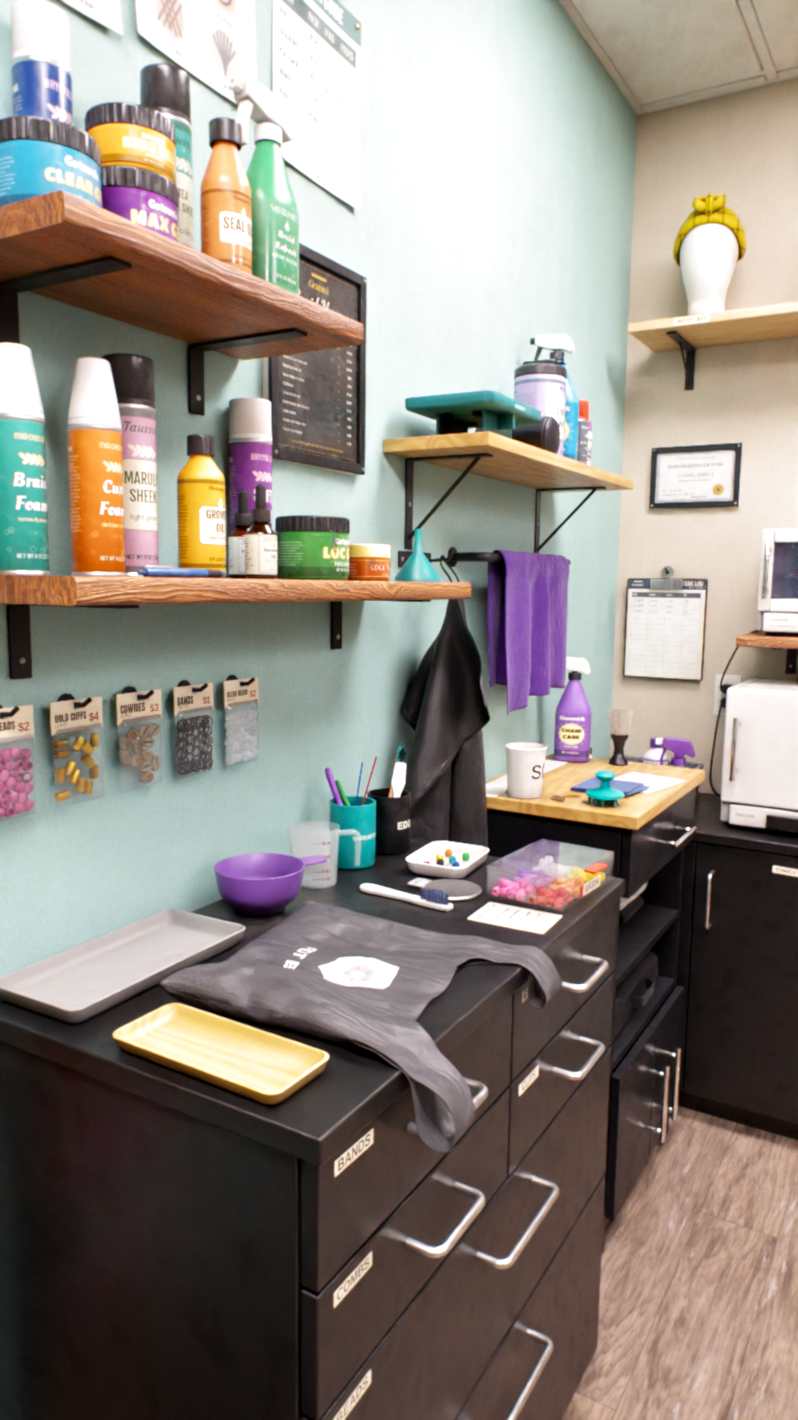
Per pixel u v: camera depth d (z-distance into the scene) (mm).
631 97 2494
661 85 2422
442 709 1661
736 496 2549
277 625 1400
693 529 2632
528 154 2015
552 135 2114
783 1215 2000
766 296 2475
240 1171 804
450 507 1837
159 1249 867
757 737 2217
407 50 1580
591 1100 1388
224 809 1329
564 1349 1370
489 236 1889
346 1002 940
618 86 2440
